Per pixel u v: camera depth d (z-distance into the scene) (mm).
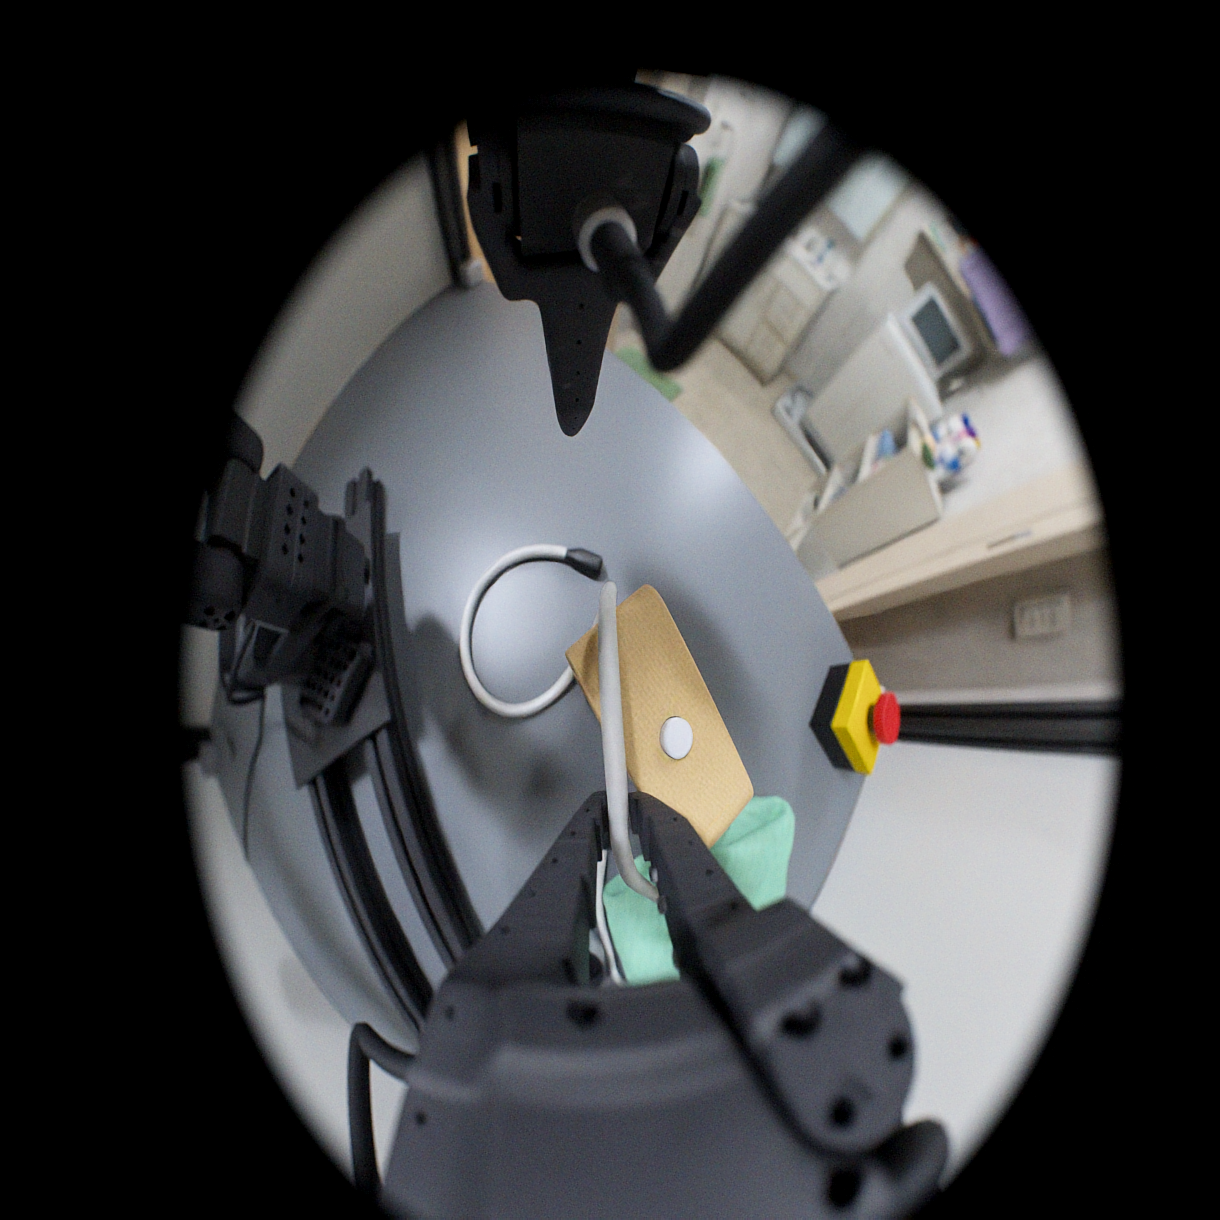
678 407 1205
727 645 229
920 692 493
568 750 194
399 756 140
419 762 162
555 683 188
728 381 1310
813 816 256
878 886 198
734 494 237
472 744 175
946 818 159
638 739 105
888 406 833
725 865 200
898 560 389
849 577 537
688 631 220
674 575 218
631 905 185
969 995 64
